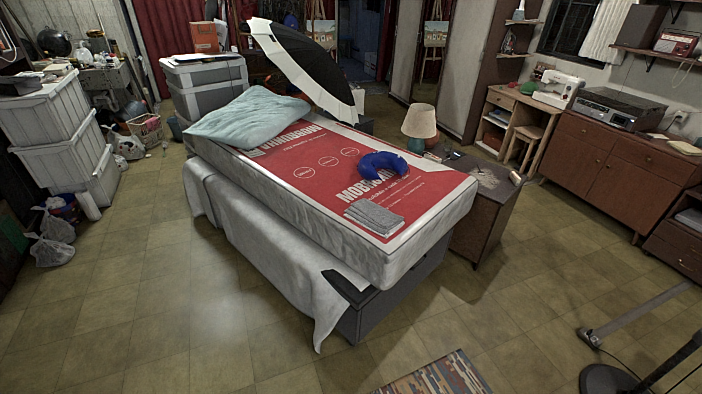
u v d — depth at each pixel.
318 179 1.776
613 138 2.427
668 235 2.208
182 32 4.395
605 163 2.516
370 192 1.690
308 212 1.579
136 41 4.191
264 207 1.912
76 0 3.058
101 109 3.639
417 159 1.997
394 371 1.600
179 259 2.153
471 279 2.128
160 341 1.667
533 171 3.186
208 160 2.297
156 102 4.679
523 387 1.558
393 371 1.600
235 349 1.655
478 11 3.269
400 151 2.078
